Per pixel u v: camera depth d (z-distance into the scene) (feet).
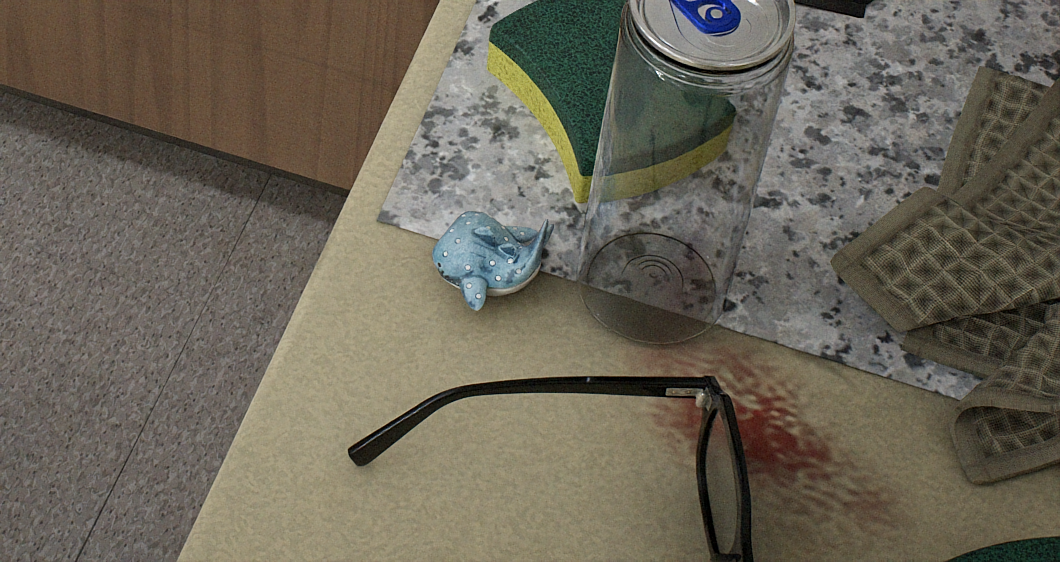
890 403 2.697
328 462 2.629
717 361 2.735
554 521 2.580
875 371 2.724
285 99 6.126
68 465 6.078
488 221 2.789
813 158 2.953
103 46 6.256
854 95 3.030
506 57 2.991
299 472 2.619
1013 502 2.606
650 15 2.430
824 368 2.730
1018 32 3.115
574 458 2.638
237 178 6.771
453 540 2.561
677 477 2.622
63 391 6.240
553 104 2.920
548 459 2.636
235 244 6.600
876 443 2.658
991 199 2.875
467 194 2.902
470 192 2.905
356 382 2.706
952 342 2.744
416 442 2.649
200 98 6.260
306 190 6.743
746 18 2.430
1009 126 2.966
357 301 2.788
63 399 6.222
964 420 2.649
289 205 6.703
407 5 5.681
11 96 6.981
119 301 6.453
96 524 5.956
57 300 6.452
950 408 2.694
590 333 2.760
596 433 2.662
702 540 2.566
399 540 2.560
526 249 2.746
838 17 3.129
